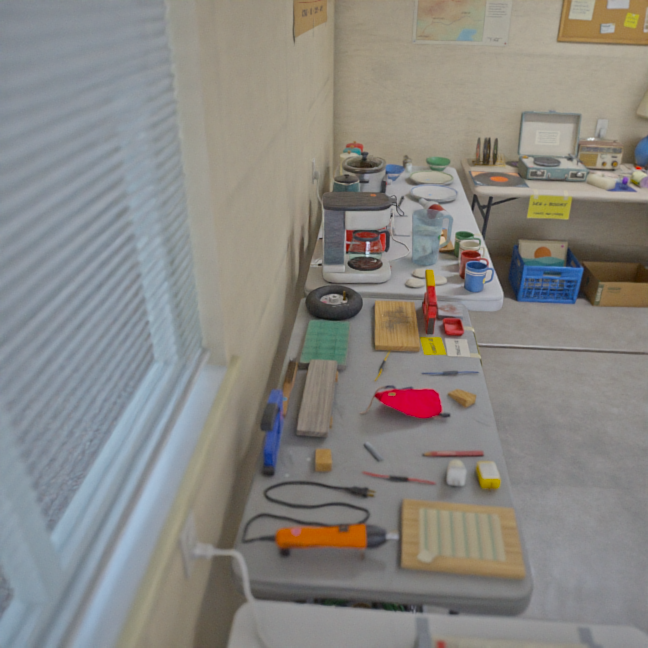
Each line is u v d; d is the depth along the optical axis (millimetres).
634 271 3880
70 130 677
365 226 2140
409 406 1534
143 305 925
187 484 995
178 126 1053
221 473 1295
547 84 3752
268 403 1393
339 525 1241
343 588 1122
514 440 2585
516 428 2655
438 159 3667
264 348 1762
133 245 880
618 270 3881
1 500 575
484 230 3572
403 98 3880
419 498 1315
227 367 1305
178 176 1100
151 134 919
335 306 1984
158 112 934
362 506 1295
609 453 2507
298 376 1726
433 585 1120
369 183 3076
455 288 2230
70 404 708
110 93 773
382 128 3990
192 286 1174
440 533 1206
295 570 1150
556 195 3306
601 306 3670
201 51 1002
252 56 1400
